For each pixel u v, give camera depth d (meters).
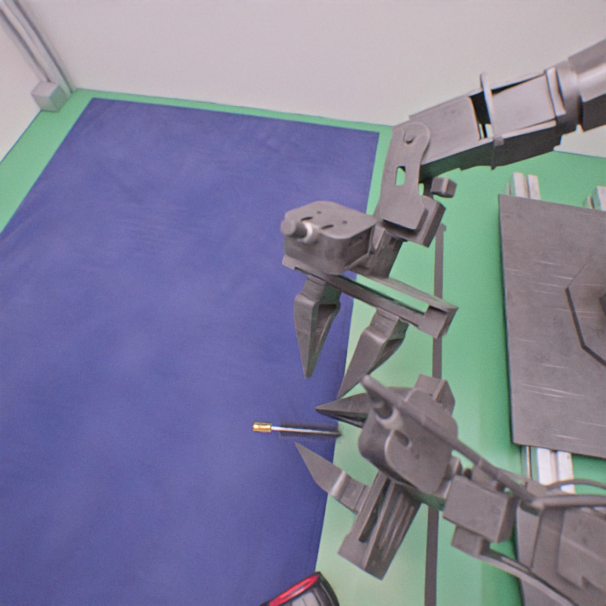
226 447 0.489
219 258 0.619
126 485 0.466
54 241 0.629
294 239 0.245
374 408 0.203
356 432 0.500
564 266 0.567
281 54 0.682
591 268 0.556
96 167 0.706
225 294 0.589
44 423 0.497
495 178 0.709
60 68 0.762
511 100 0.271
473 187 0.698
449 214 0.668
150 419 0.503
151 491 0.464
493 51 0.615
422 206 0.287
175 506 0.457
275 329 0.563
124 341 0.552
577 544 0.222
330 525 0.452
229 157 0.721
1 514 0.451
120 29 0.689
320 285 0.340
